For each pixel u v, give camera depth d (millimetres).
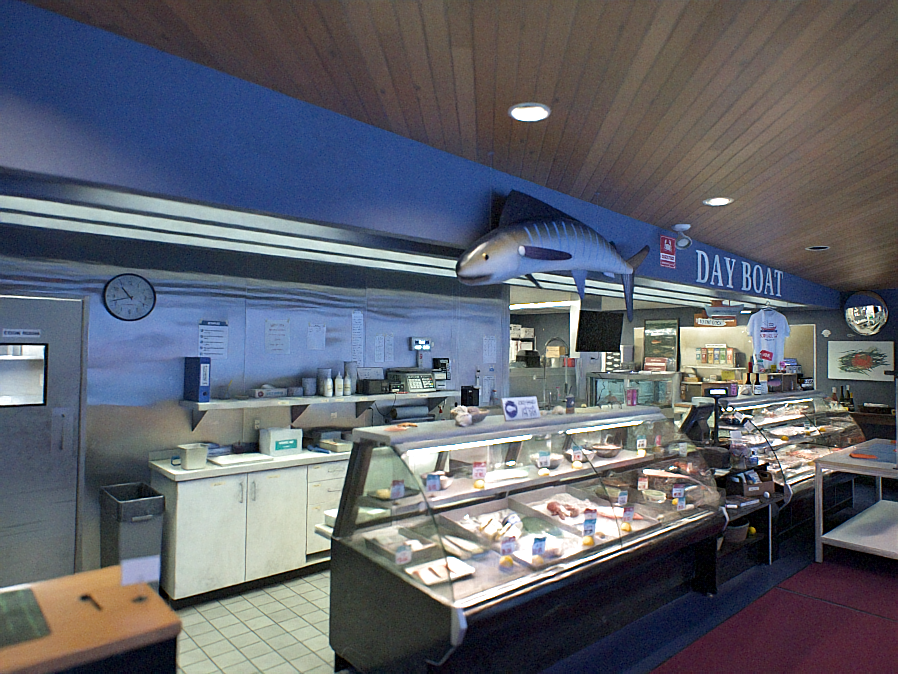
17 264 3768
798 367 7068
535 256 3502
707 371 9535
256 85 2686
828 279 7244
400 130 3151
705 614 3931
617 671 3218
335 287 5287
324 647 3434
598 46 2255
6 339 3761
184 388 4395
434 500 3077
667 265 5084
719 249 5752
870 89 2498
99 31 2275
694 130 2993
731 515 4222
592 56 2328
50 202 2837
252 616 3817
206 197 2533
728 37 2159
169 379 4358
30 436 3837
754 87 2523
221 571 4009
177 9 2127
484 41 2253
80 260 3996
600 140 3174
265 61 2475
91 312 4034
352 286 5403
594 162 3513
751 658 3360
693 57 2305
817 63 2310
